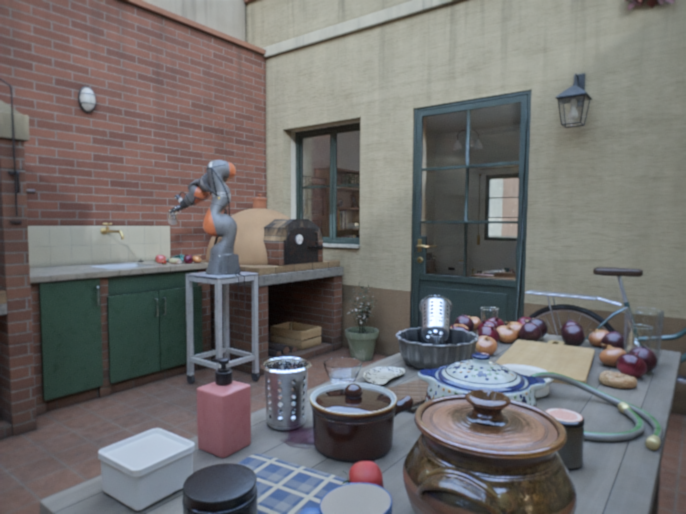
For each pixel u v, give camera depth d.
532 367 1.372
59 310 3.042
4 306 2.630
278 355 4.123
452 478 0.609
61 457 2.461
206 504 0.617
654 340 2.832
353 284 4.589
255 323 3.621
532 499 0.597
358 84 4.427
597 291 3.316
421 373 1.070
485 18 3.682
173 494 0.804
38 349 2.976
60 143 3.556
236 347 3.921
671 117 3.008
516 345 1.728
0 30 3.225
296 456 0.937
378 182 4.354
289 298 4.880
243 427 0.964
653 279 3.114
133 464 0.773
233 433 0.942
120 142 3.917
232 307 3.924
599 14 3.217
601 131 3.248
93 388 3.279
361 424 0.900
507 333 1.827
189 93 4.408
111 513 0.750
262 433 1.039
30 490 2.156
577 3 3.293
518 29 3.539
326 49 4.630
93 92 3.727
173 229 4.345
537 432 0.660
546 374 1.250
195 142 4.485
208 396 0.936
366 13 4.332
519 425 0.676
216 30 4.563
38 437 2.688
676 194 3.015
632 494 0.811
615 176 3.212
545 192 3.487
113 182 3.887
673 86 2.993
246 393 0.967
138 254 4.074
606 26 3.196
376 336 4.207
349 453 0.908
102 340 3.292
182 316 3.765
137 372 3.486
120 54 3.881
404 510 0.762
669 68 3.001
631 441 1.010
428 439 0.674
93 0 3.693
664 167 3.045
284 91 4.994
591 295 3.074
